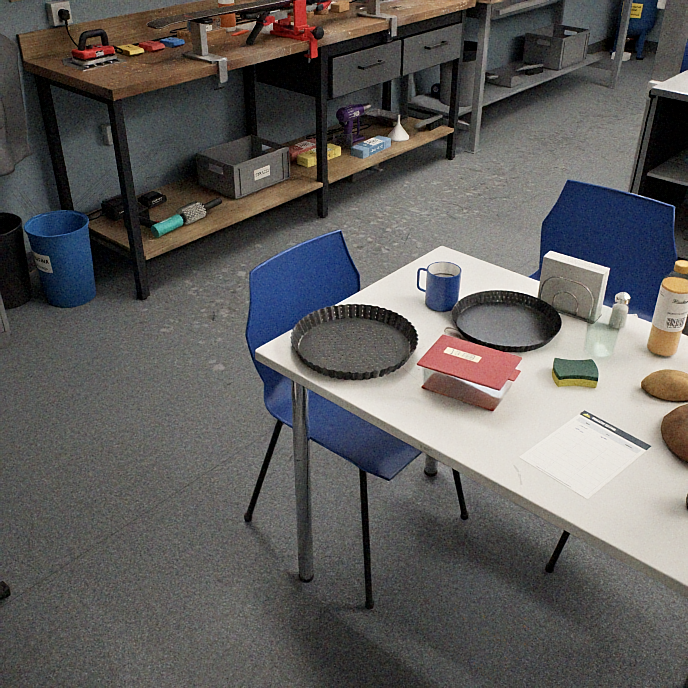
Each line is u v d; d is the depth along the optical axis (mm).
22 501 2443
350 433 1994
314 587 2174
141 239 3312
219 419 2774
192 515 2395
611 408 1623
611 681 1940
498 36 5767
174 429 2728
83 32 3138
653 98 3889
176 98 3893
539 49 5795
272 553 2273
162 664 1977
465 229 4041
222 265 3715
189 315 3346
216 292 3507
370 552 2277
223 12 3249
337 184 4526
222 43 3502
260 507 2423
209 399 2868
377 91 4992
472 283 2052
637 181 4158
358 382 1695
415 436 1549
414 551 2280
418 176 4627
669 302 1700
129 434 2706
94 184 3727
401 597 2146
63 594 2153
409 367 1741
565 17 6373
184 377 2979
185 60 3262
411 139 4557
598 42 6946
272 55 3424
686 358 1772
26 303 3425
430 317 1914
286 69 3937
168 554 2269
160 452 2630
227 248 3860
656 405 1631
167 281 3588
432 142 5104
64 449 2642
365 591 2103
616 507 1391
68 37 3352
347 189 4466
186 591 2162
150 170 3934
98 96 3037
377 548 2289
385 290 2021
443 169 4719
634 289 2454
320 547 2292
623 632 2056
